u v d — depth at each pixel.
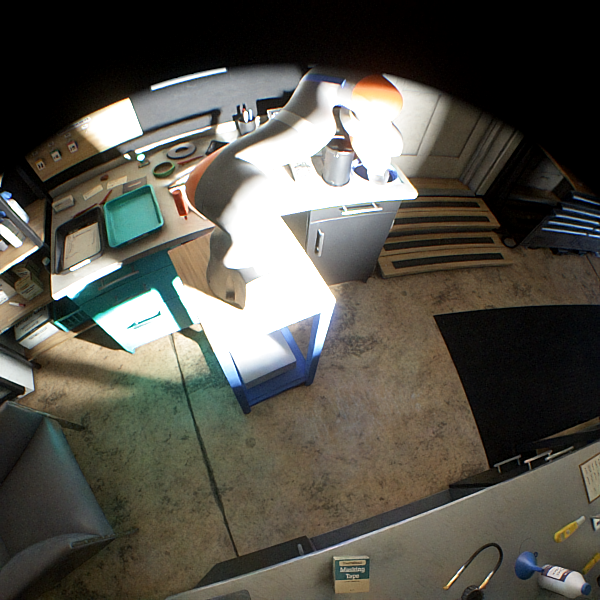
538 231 1.613
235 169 0.569
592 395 1.978
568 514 1.059
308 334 1.948
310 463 1.944
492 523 1.052
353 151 0.852
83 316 1.704
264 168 0.632
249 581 1.039
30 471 1.432
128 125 0.820
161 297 1.465
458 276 1.967
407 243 1.873
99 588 1.921
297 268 1.016
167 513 1.931
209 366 1.938
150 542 1.928
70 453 1.581
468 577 1.050
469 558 1.046
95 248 1.027
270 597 1.040
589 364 1.980
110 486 1.926
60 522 1.447
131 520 1.927
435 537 1.049
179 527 1.932
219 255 0.826
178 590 1.930
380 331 1.955
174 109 0.831
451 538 1.050
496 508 1.053
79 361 1.924
